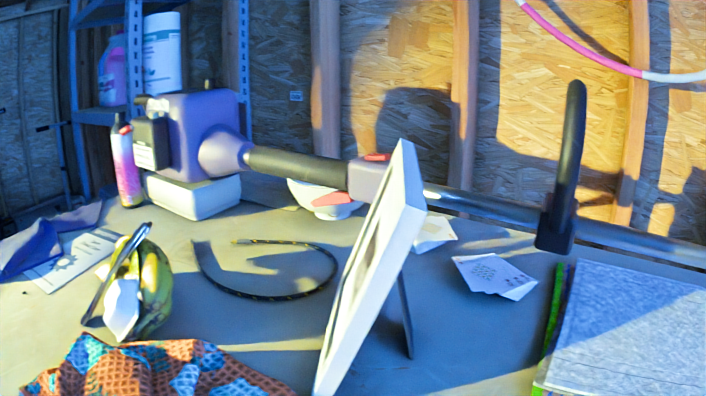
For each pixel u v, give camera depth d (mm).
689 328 308
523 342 371
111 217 685
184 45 1424
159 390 266
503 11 772
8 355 268
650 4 556
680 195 642
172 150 621
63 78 2607
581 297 412
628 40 623
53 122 2721
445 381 329
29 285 417
